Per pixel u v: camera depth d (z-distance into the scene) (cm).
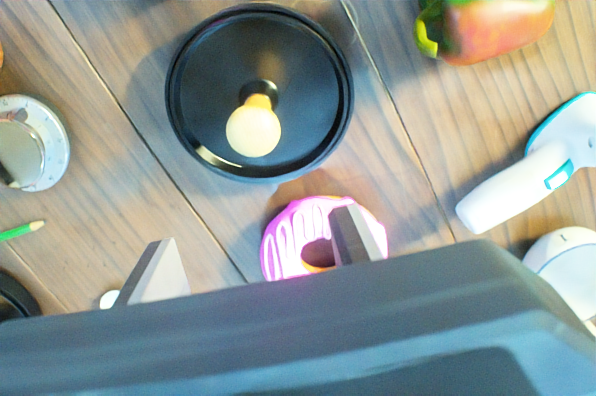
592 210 42.4
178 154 39.8
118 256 44.7
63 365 7.3
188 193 41.5
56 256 44.8
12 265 45.4
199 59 34.1
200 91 35.2
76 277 45.9
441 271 7.9
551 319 6.6
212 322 7.8
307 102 35.6
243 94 34.3
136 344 7.6
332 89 35.2
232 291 8.5
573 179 40.8
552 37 35.0
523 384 5.8
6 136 34.5
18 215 42.6
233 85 35.0
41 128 35.7
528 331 6.5
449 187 41.2
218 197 41.7
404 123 38.6
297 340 7.1
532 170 35.7
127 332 7.9
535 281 8.1
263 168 38.1
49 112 35.8
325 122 36.3
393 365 6.5
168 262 14.1
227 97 35.4
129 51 35.8
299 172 37.3
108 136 39.0
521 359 6.7
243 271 45.3
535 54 35.7
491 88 37.1
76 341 7.9
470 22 27.6
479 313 6.8
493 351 6.4
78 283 46.3
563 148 35.3
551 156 35.5
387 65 36.4
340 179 40.9
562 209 42.3
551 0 28.4
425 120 38.4
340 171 40.5
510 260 8.2
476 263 7.9
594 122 33.9
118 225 43.0
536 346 6.6
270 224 40.8
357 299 7.7
